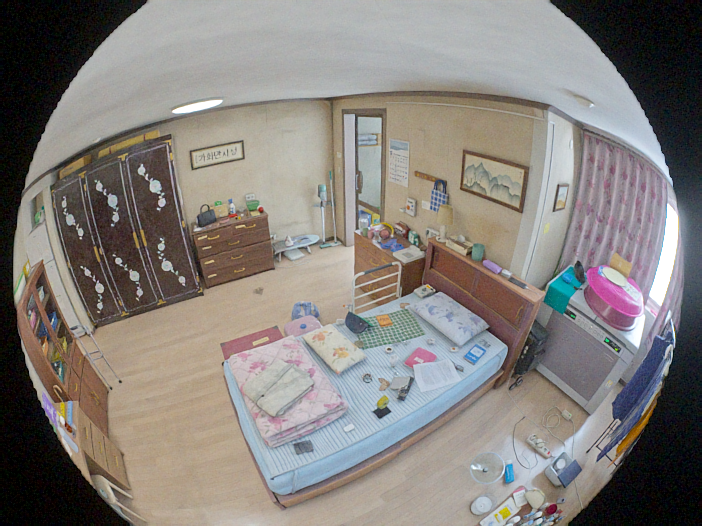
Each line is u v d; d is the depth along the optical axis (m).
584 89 0.567
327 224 4.703
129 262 2.761
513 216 1.960
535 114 1.479
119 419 1.755
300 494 1.314
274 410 1.345
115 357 2.417
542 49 0.395
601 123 1.105
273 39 0.590
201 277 3.905
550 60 0.453
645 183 1.260
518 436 1.758
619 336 1.417
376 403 1.628
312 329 2.705
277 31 0.521
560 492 1.134
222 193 3.628
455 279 2.465
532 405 1.990
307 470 1.258
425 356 1.887
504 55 0.583
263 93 2.216
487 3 0.260
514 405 2.033
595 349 1.663
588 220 2.054
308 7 0.379
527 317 1.802
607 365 1.536
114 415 1.772
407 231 3.050
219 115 3.109
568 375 1.943
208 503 1.325
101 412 1.601
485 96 1.762
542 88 0.895
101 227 2.387
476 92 1.760
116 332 2.772
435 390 1.684
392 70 1.236
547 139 1.483
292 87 1.992
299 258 4.332
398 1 0.344
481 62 0.761
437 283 2.629
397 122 2.781
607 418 1.554
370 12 0.419
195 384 2.295
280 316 3.189
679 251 0.866
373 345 2.056
